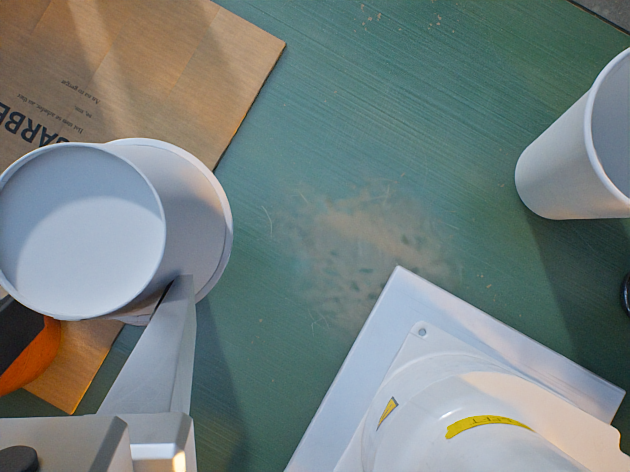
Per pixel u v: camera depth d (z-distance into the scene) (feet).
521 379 1.042
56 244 0.535
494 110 1.353
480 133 1.350
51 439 0.254
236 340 1.313
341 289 1.324
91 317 0.520
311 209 1.332
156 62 1.329
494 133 1.350
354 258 1.329
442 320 1.290
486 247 1.336
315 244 1.328
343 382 1.278
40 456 0.244
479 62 1.358
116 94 1.323
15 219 0.530
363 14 1.359
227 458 1.299
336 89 1.348
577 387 1.288
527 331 1.328
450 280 1.330
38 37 1.327
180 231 0.576
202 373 1.308
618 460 1.037
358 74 1.351
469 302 1.329
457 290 1.329
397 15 1.360
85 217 0.538
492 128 1.351
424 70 1.355
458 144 1.347
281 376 1.311
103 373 1.304
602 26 1.369
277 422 1.306
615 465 1.037
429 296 1.292
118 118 1.321
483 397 1.037
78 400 1.286
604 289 1.336
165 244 0.527
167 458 0.306
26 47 1.325
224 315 1.316
